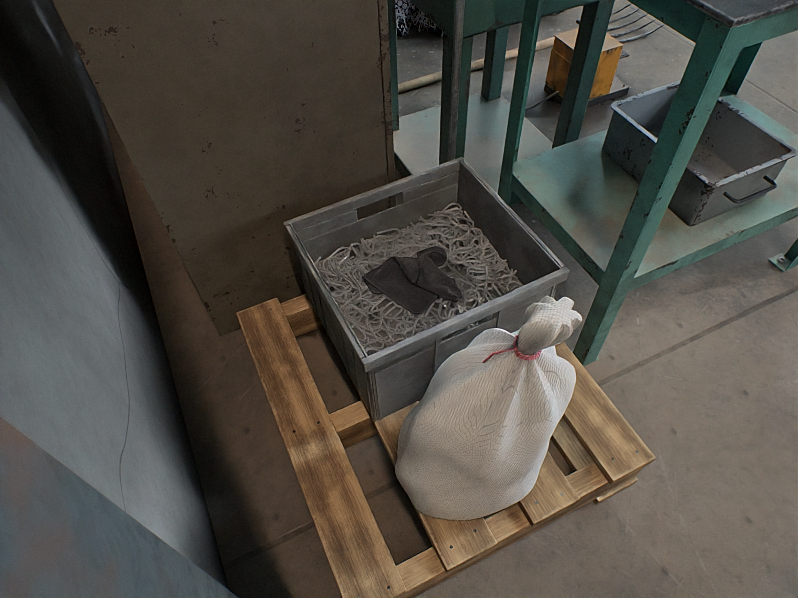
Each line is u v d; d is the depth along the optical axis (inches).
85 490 11.32
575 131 62.49
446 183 49.66
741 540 43.03
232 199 44.61
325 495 40.61
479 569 42.23
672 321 55.55
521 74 44.50
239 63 37.11
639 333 54.78
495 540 38.50
